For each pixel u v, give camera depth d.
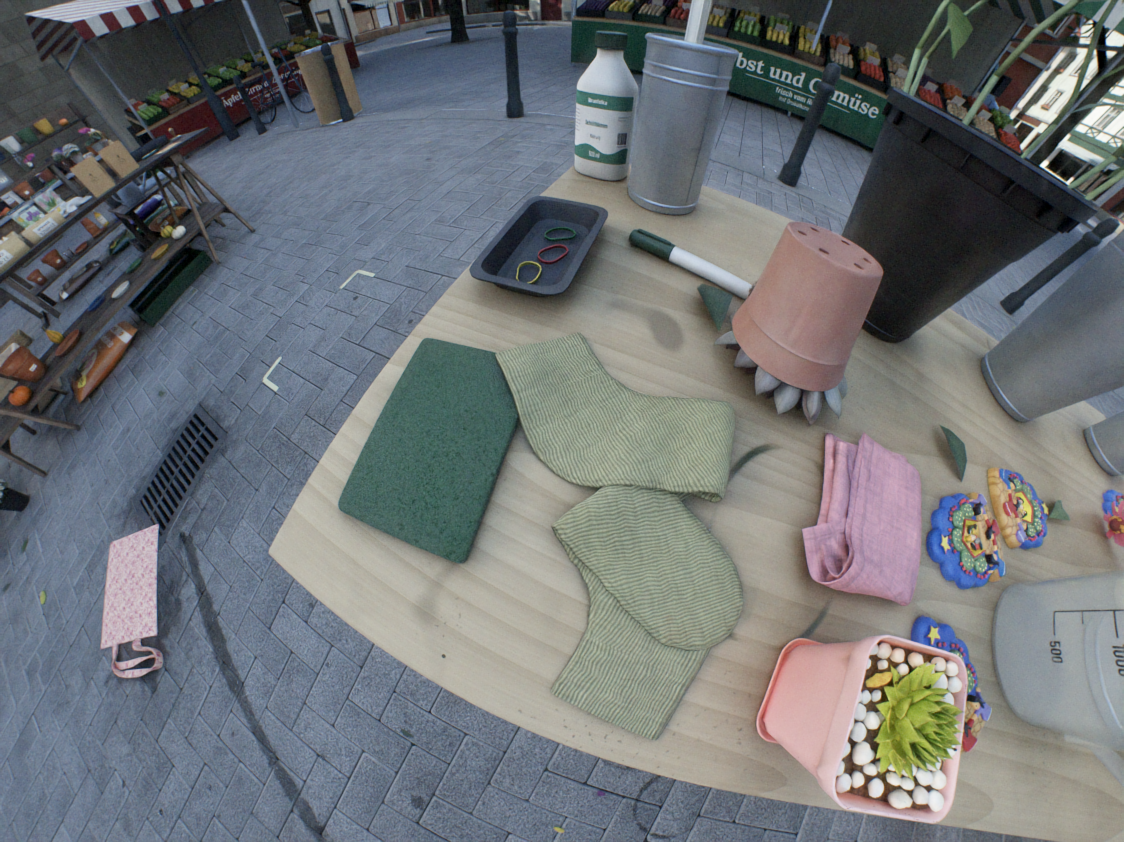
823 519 0.206
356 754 0.593
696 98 0.250
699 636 0.177
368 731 0.631
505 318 0.296
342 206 1.764
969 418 0.253
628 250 0.343
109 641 0.592
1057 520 0.188
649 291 0.314
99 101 2.599
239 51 4.189
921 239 0.192
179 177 1.119
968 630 0.156
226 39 3.818
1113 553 0.159
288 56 4.032
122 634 0.615
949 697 0.085
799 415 0.254
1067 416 0.255
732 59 0.218
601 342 0.284
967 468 0.225
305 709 0.636
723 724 0.153
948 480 0.221
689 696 0.164
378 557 0.203
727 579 0.194
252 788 0.490
